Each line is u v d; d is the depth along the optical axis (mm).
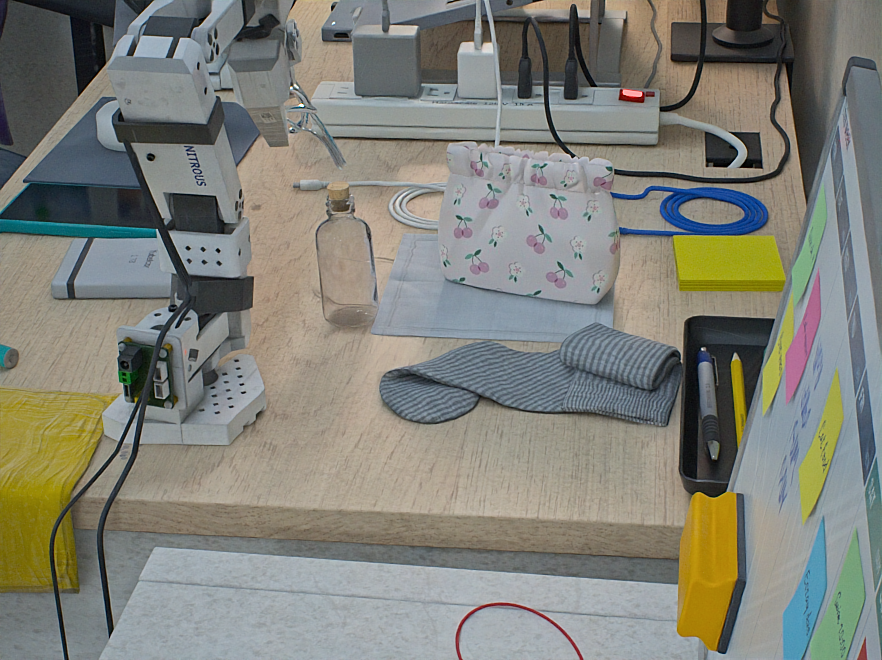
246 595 973
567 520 1040
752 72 1698
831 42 1584
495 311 1271
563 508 1050
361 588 976
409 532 1056
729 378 1177
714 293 1291
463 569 990
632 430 1126
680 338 1232
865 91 762
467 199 1280
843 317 678
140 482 1084
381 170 1505
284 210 1436
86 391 1183
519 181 1261
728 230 1377
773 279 1289
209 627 948
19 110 2569
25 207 1424
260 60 1203
